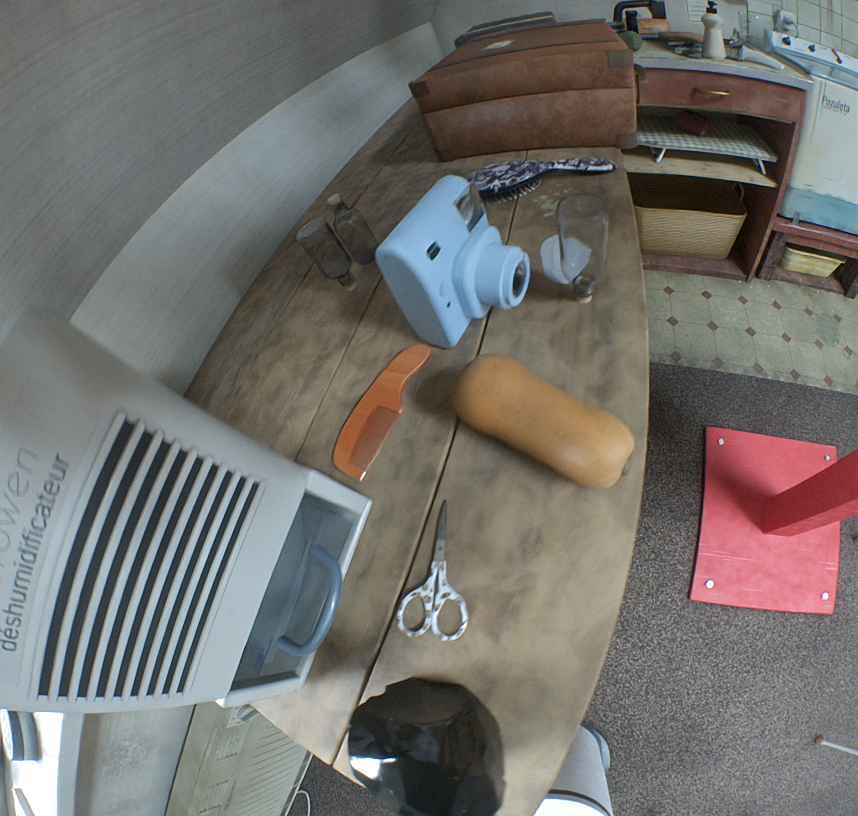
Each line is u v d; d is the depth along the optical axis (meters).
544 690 0.162
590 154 0.390
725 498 0.720
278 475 0.182
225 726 0.433
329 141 0.663
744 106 0.457
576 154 0.402
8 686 0.052
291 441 0.345
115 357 0.108
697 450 0.828
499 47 0.407
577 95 0.334
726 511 0.703
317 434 0.335
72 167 0.219
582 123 0.369
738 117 0.704
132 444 0.108
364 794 0.681
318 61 0.531
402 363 0.326
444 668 0.193
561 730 0.144
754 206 0.782
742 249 0.947
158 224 0.405
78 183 0.239
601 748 0.546
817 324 0.734
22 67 0.095
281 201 0.595
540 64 0.315
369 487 0.284
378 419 0.308
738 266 0.960
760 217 0.754
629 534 0.189
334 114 0.654
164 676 0.115
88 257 0.312
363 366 0.354
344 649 0.224
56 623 0.077
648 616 0.691
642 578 0.748
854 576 0.390
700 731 0.453
